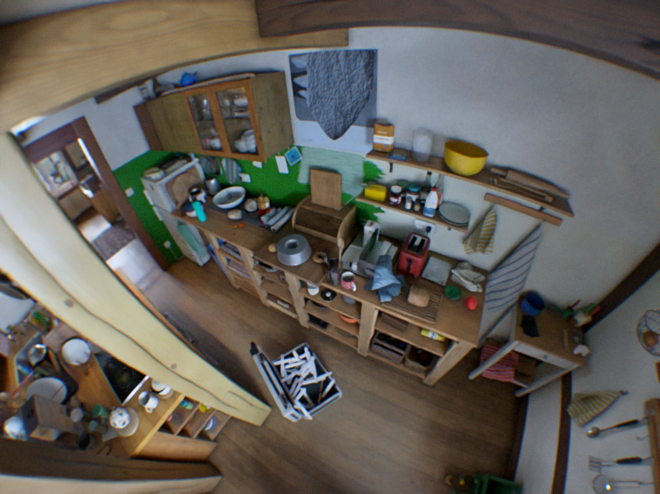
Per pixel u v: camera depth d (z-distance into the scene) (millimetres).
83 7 227
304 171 1855
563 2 229
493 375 1624
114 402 1029
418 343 1518
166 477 881
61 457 458
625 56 217
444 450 1451
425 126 1168
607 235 880
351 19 476
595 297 1105
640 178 631
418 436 1564
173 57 441
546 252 1185
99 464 593
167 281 2915
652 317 637
